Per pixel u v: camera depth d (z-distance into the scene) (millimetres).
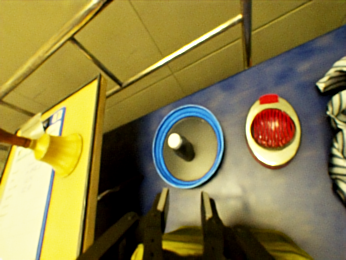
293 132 273
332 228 232
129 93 698
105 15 425
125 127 523
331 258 224
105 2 266
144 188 412
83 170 275
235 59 604
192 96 430
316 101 291
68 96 389
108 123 889
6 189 392
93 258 90
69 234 242
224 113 370
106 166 508
